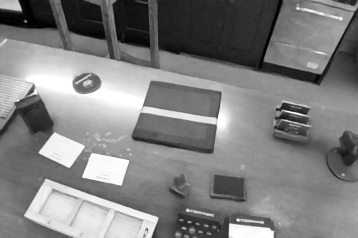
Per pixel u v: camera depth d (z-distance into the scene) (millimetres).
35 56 1030
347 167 823
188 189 761
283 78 2385
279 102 969
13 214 703
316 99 2275
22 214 705
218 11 2045
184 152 839
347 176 814
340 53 2628
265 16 1987
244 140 874
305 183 803
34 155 803
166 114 901
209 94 956
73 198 724
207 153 842
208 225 707
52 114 888
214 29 2170
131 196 754
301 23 1960
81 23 2415
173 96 944
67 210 705
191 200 758
